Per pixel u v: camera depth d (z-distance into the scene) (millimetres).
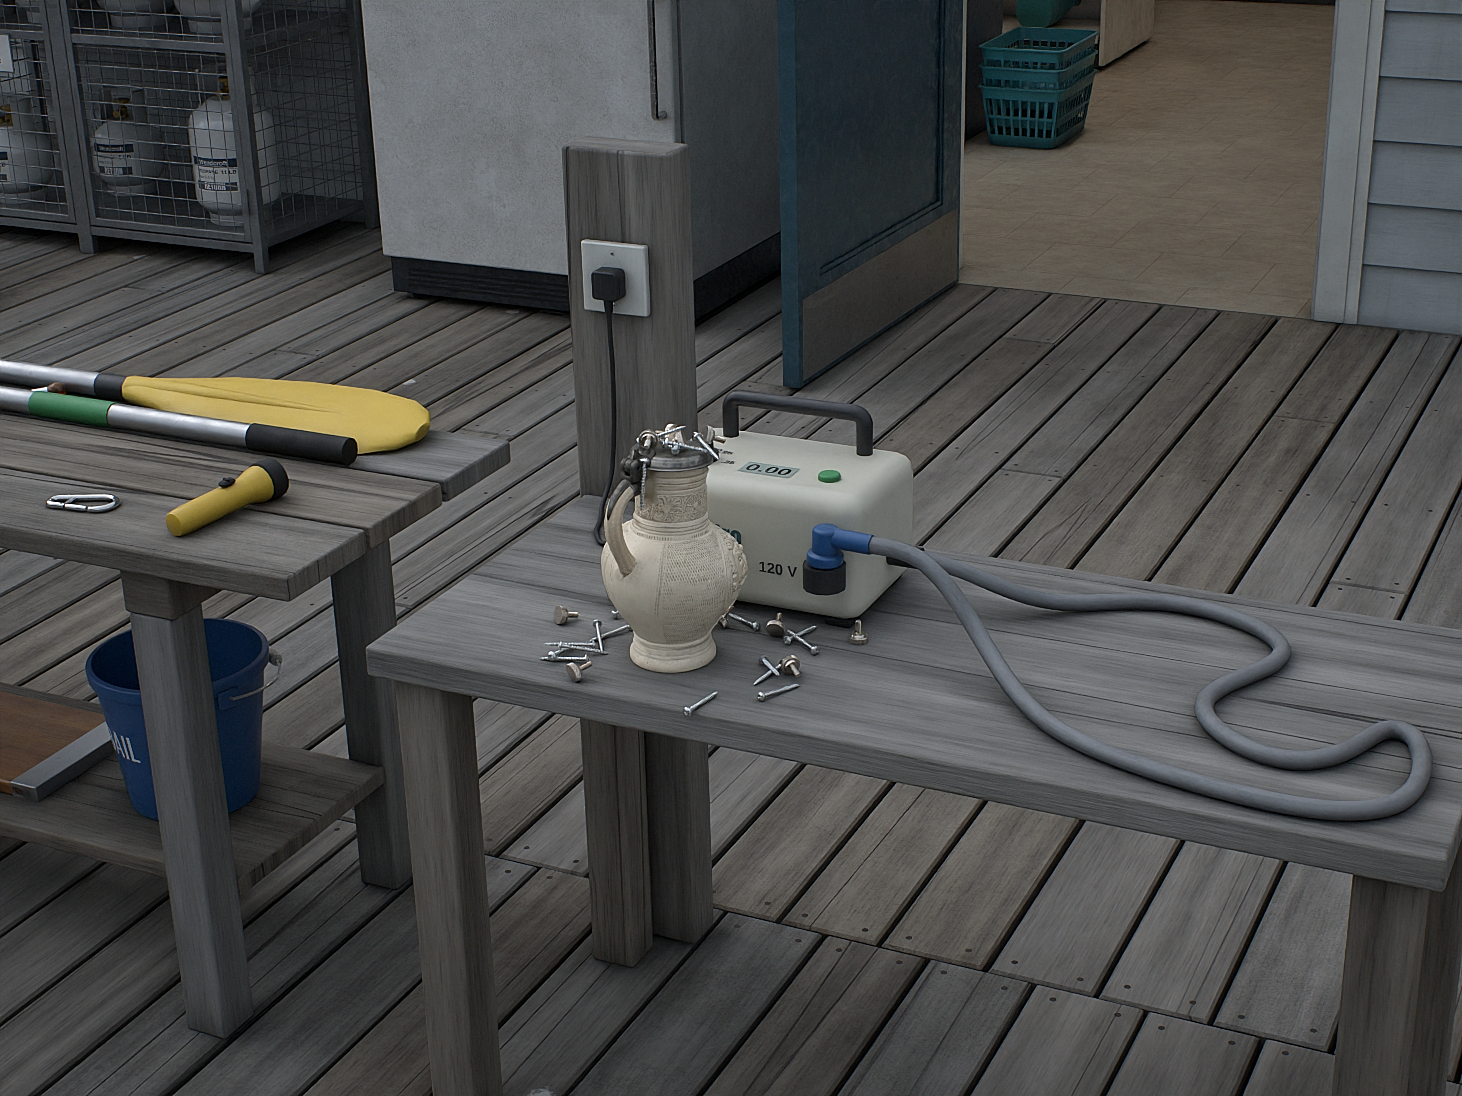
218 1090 2635
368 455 2736
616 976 2836
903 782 2078
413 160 5543
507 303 5619
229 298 5812
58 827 2834
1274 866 3048
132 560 2476
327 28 6297
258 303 5763
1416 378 4970
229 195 6133
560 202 5400
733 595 2218
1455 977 2362
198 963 2696
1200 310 5499
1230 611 2301
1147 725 2105
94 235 6257
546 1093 2612
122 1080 2655
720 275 5540
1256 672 2174
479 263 5568
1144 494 4354
